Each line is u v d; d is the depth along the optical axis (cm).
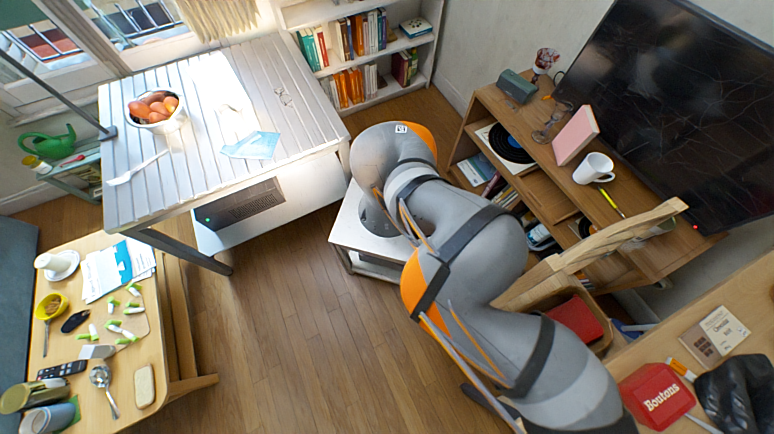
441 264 37.9
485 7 146.9
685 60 73.2
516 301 102.2
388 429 121.8
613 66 89.0
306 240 163.1
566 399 32.4
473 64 173.2
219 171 97.3
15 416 120.0
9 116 135.2
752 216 73.5
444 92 213.1
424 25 179.7
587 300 94.6
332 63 171.5
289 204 147.8
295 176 155.9
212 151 100.2
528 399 34.4
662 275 85.5
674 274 114.2
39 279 114.8
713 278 102.1
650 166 91.0
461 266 36.9
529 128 113.5
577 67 99.5
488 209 39.4
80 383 97.5
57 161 150.7
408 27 179.0
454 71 193.5
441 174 182.4
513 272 36.9
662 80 79.2
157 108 101.9
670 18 72.5
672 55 75.1
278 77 119.4
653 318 129.7
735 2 72.2
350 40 160.6
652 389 61.5
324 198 149.0
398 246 100.7
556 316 87.2
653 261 87.5
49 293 112.1
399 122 70.6
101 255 117.9
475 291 36.9
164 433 122.5
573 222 117.4
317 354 135.7
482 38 157.7
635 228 74.6
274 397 128.0
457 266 37.1
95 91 143.2
